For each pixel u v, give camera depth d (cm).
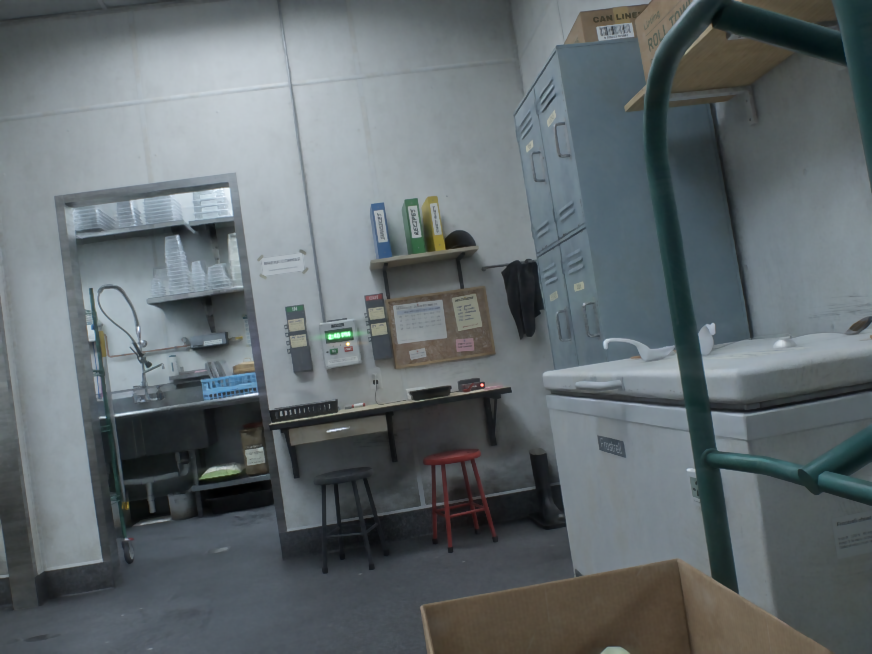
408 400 401.1
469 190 432.1
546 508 403.7
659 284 226.0
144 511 643.2
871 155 42.6
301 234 420.6
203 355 656.8
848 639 106.7
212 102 419.5
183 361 654.7
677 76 195.8
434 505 394.3
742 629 65.5
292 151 422.7
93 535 399.7
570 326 255.7
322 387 417.1
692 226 228.2
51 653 301.2
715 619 71.2
